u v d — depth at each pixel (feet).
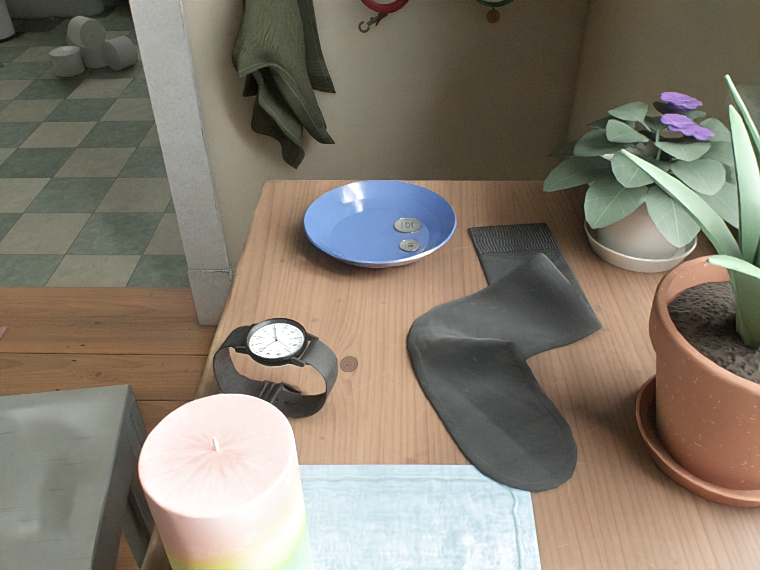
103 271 6.293
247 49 3.722
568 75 4.400
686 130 1.638
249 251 1.930
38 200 7.326
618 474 1.321
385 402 1.477
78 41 10.024
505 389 1.491
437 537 1.215
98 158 8.076
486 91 4.480
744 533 1.215
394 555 1.189
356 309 1.724
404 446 1.383
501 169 4.824
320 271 1.852
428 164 4.814
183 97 4.489
